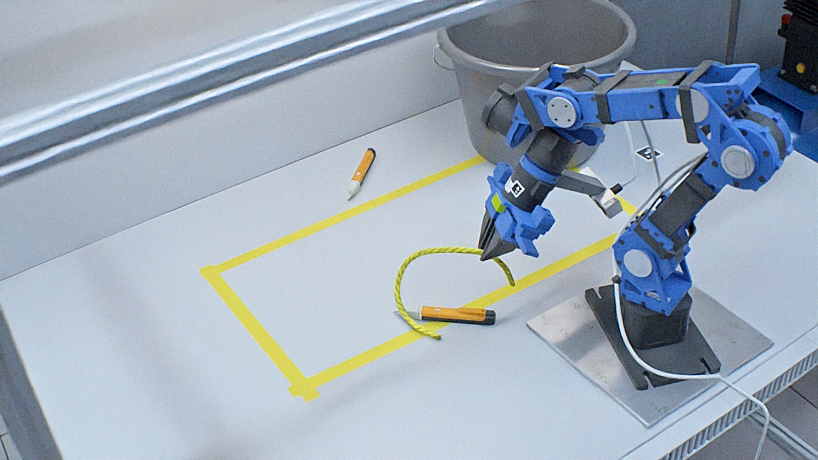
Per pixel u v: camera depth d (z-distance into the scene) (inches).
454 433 50.00
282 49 25.66
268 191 68.87
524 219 51.61
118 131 24.09
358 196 67.68
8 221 60.87
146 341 57.00
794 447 78.55
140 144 63.81
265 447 49.96
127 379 54.50
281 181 69.79
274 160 70.69
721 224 62.65
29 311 59.80
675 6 104.23
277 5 64.56
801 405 93.27
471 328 56.30
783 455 88.45
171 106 24.70
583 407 50.82
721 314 55.27
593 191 54.51
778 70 104.63
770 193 65.09
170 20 60.69
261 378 54.04
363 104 72.79
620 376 51.94
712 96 42.92
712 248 60.72
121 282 61.62
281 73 26.01
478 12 28.82
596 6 69.16
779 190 65.31
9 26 54.84
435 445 49.43
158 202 66.79
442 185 68.14
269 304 59.07
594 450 48.42
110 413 52.41
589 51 70.95
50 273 62.82
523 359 54.00
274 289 60.18
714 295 57.15
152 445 50.41
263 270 61.75
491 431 49.94
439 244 62.80
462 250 54.58
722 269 59.01
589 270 59.78
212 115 65.90
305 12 66.06
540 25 72.11
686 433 48.97
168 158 65.56
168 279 61.59
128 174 64.38
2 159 22.90
